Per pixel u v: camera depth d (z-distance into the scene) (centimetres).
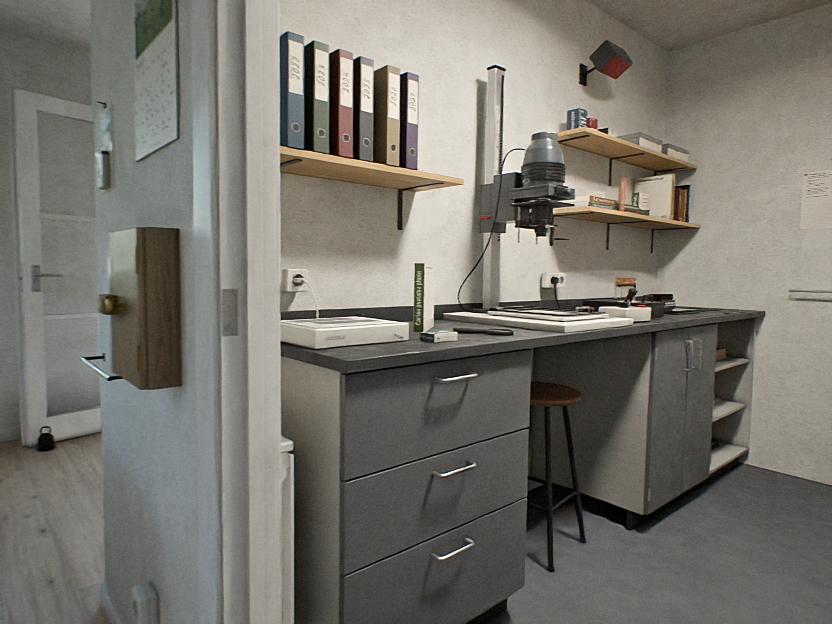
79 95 344.9
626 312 206.6
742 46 302.1
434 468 136.6
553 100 259.1
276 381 96.1
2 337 326.4
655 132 329.8
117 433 150.1
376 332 139.6
